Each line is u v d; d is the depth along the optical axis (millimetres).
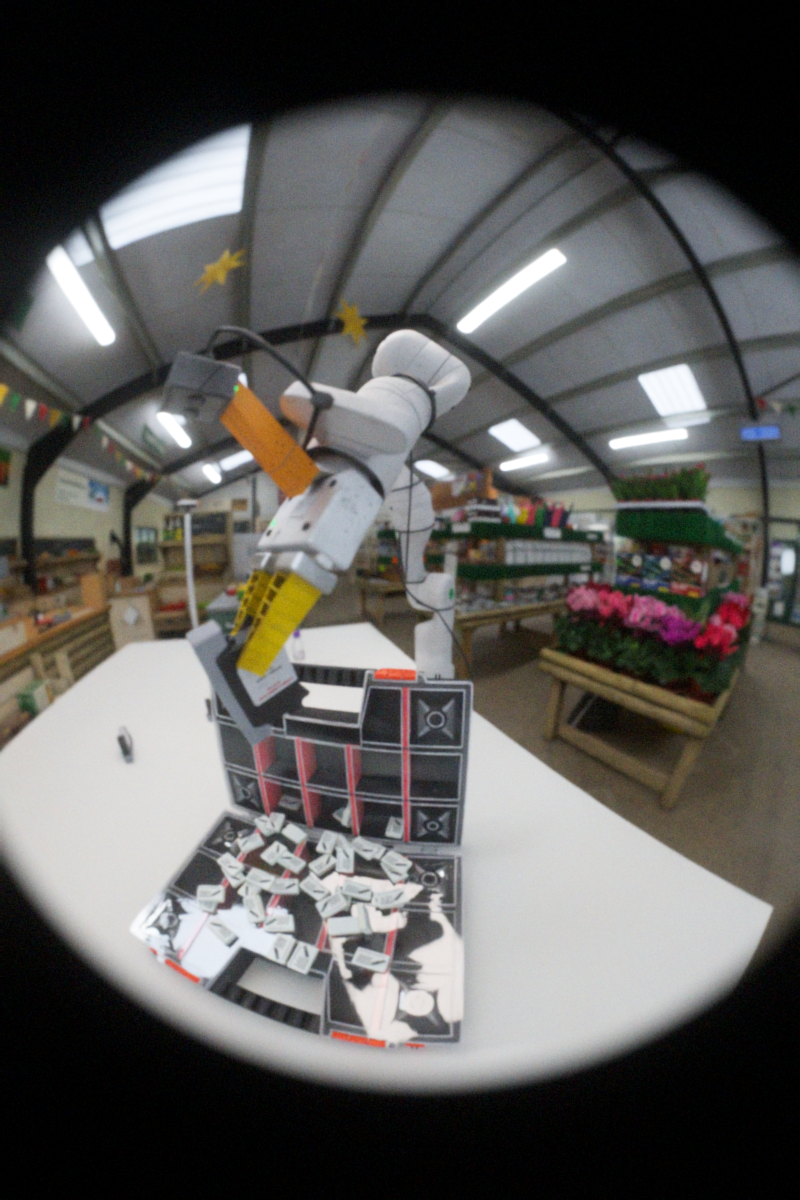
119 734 387
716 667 829
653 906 174
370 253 2207
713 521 1137
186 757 454
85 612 1149
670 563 1247
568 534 3336
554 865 286
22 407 1003
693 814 868
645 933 142
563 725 1695
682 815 891
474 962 162
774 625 3518
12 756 191
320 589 176
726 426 3401
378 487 256
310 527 168
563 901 226
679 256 1306
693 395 3377
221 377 119
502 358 4752
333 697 799
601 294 2522
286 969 132
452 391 250
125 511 4996
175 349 2344
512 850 325
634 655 1120
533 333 3846
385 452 178
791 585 3337
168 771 398
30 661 584
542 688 2494
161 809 305
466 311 3716
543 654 1643
